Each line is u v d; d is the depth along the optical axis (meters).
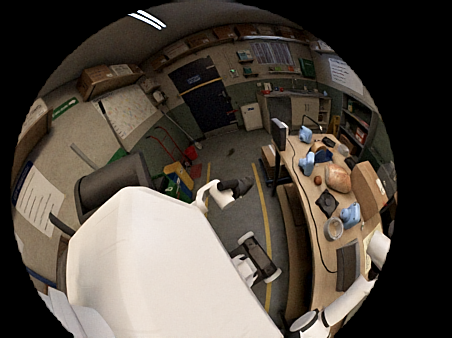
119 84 0.792
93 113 0.631
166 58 0.951
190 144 3.032
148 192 0.081
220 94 1.779
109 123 0.613
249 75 1.305
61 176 0.405
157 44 0.566
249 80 1.410
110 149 0.946
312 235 0.318
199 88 1.730
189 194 1.879
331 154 0.370
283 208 0.996
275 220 1.158
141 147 1.418
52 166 0.296
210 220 1.553
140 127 1.393
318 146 0.382
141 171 0.144
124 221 0.050
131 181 0.144
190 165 2.377
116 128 0.995
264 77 1.246
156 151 1.724
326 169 0.364
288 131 0.531
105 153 0.886
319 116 1.215
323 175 0.402
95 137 0.737
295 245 0.748
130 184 0.145
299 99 1.089
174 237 0.057
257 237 1.157
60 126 0.278
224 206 0.403
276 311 0.541
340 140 0.845
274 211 1.219
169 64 1.177
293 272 0.619
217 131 2.676
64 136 0.366
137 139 1.345
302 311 0.306
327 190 0.340
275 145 0.683
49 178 0.273
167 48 0.724
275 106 1.400
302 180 0.467
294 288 0.520
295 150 0.579
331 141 0.422
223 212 1.535
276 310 0.550
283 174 1.189
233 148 2.194
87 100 0.477
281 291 0.674
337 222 0.242
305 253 0.574
